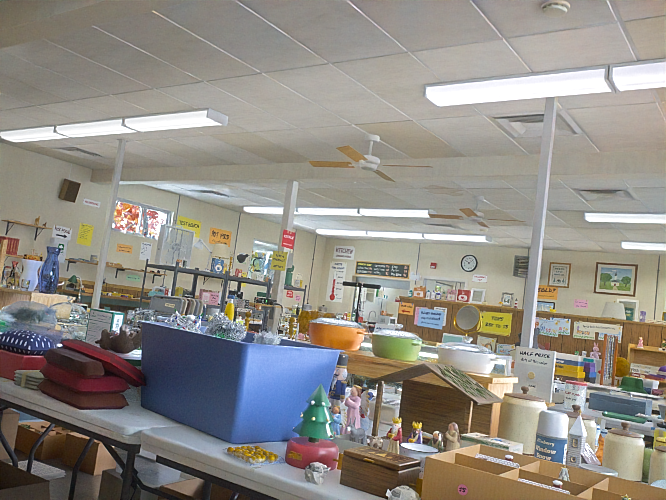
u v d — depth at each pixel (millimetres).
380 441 1671
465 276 12724
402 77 4455
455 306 9902
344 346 2305
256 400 1607
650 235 9097
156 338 1860
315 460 1429
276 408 1656
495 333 9472
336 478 1388
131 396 2070
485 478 1130
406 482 1301
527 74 4094
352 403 1864
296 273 14008
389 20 3635
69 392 1797
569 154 5706
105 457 3719
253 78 4874
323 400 1480
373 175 6866
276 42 4148
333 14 3652
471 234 11266
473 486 1140
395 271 13635
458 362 2037
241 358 1571
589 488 1132
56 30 3932
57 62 5108
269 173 7729
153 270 10879
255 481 1369
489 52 3871
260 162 7754
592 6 3194
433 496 1179
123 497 1886
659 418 3670
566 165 5706
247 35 4101
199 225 11662
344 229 12824
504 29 3557
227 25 3991
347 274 14334
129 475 1894
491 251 12497
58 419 1873
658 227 8456
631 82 3812
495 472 1250
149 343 1886
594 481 1264
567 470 1238
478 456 1336
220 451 1491
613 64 3796
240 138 6734
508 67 4051
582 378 6020
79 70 5232
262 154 7324
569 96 4392
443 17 3513
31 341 2089
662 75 3668
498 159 6082
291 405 1691
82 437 3915
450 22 3560
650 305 10758
